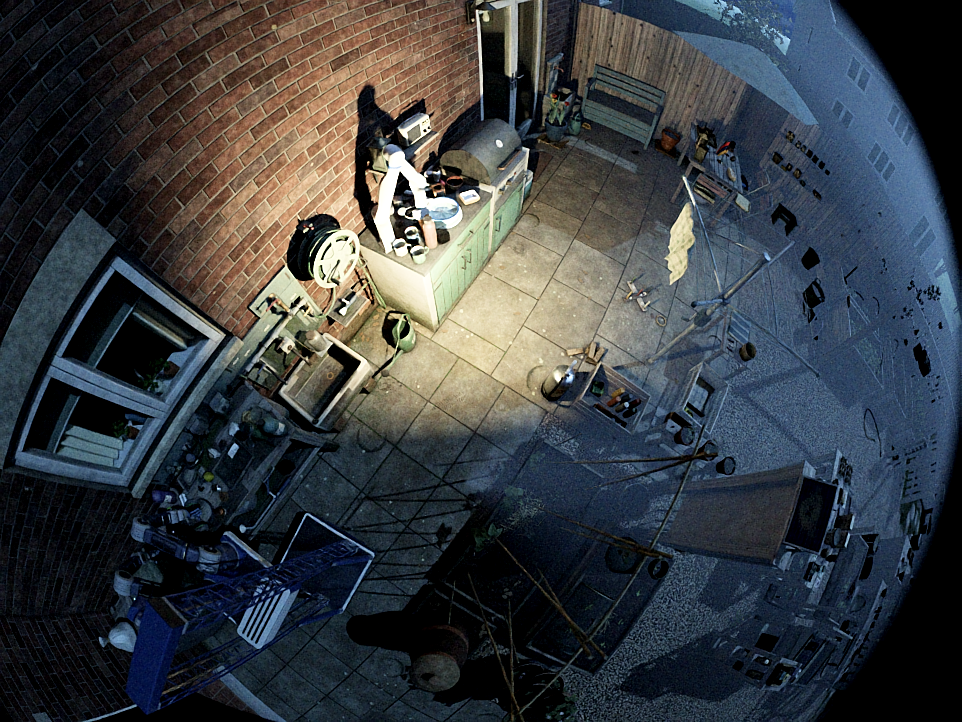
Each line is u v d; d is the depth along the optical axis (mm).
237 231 1483
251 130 1207
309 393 2571
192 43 713
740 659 949
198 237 1309
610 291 2824
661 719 1141
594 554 1807
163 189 1031
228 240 1466
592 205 3244
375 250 2229
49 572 947
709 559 1766
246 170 1322
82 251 839
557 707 1056
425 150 2348
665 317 2641
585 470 2186
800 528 599
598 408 2412
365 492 2495
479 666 1830
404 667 1887
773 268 2590
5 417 677
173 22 585
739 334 2004
